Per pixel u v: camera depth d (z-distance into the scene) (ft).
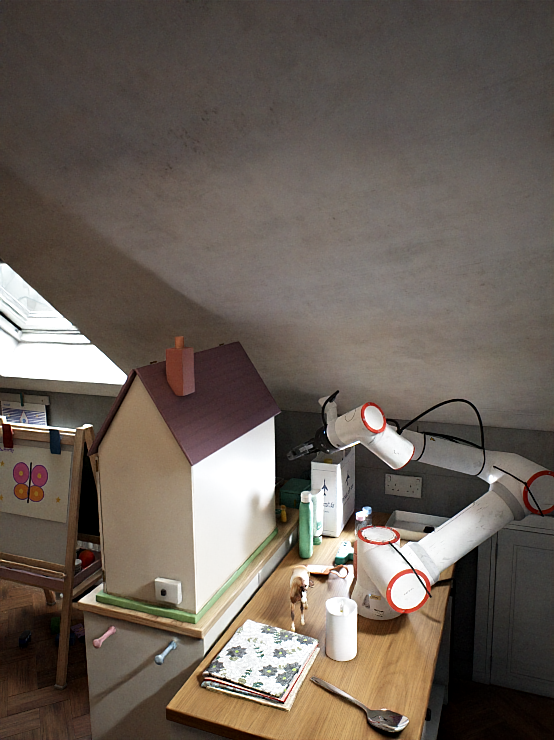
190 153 4.475
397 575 4.818
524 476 5.016
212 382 5.720
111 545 5.320
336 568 6.071
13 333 9.975
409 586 4.857
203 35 3.586
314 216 4.794
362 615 5.396
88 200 5.247
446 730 7.248
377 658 4.809
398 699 4.348
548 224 4.326
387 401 7.562
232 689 4.400
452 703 7.693
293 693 4.384
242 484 5.860
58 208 5.447
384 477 8.182
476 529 4.976
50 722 7.446
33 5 3.656
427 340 6.076
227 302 6.268
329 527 6.995
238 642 4.877
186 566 5.054
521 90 3.456
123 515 5.219
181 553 5.053
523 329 5.544
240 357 6.477
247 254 5.443
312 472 6.958
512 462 5.260
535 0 3.011
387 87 3.627
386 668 4.687
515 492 4.998
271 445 6.533
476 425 7.616
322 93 3.764
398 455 4.871
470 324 5.659
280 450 8.684
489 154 3.898
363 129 3.940
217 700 4.359
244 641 4.890
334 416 5.123
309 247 5.158
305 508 6.396
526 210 4.254
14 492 8.536
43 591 10.510
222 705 4.308
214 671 4.528
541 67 3.310
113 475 5.193
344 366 6.973
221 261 5.630
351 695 4.395
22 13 3.722
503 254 4.708
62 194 5.252
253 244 5.292
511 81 3.421
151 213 5.216
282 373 7.503
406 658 4.805
